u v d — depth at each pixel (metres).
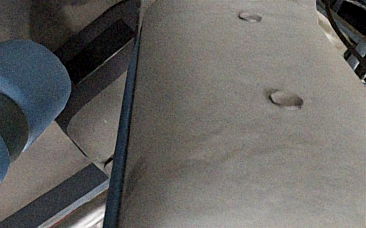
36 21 0.239
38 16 0.238
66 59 0.256
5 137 0.111
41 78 0.124
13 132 0.112
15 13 0.226
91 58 0.252
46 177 0.366
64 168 0.375
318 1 2.258
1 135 0.110
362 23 2.814
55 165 0.362
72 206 0.386
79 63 0.252
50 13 0.242
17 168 0.328
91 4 0.258
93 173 0.401
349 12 2.848
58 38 0.259
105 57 0.251
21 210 0.377
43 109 0.123
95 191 0.395
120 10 0.262
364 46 2.160
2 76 0.116
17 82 0.118
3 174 0.108
